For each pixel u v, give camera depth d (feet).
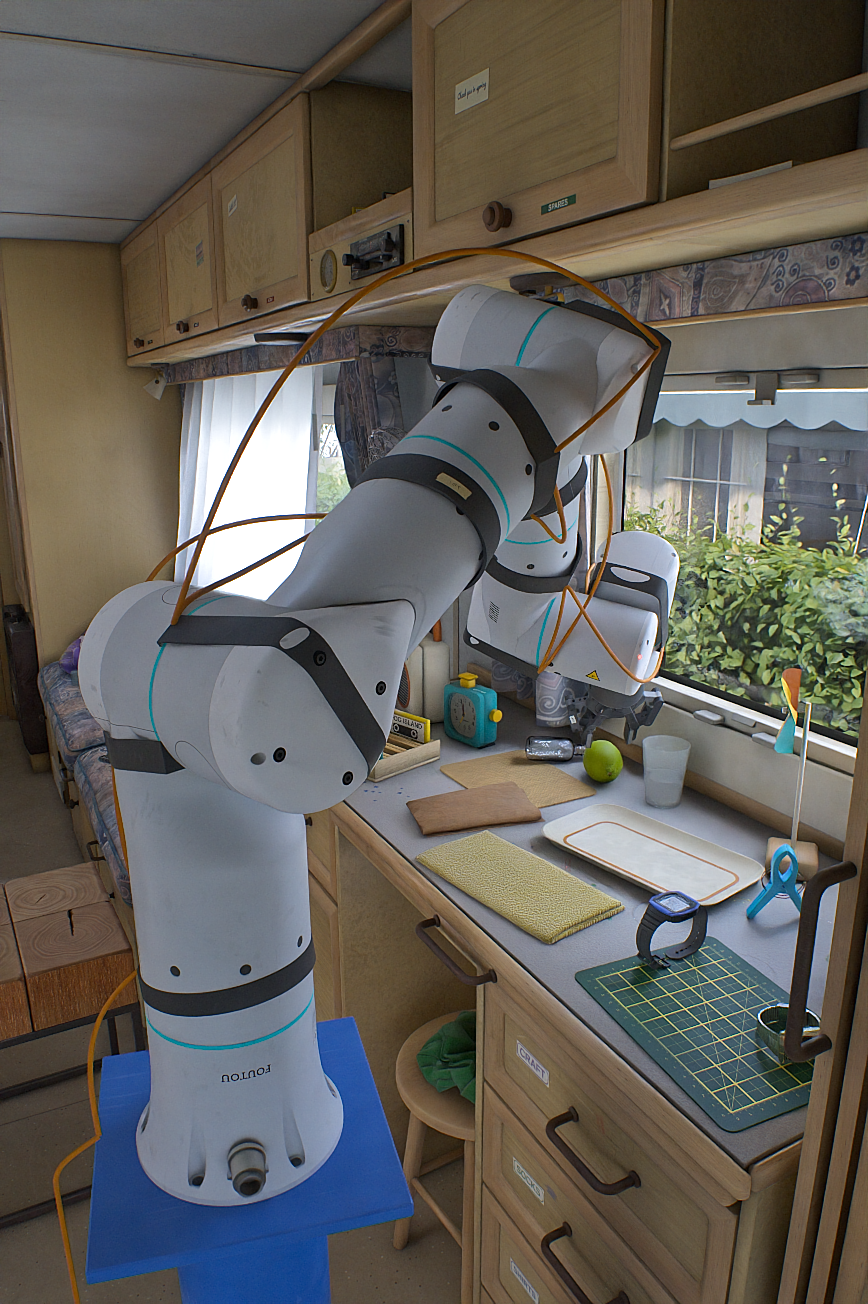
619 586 3.499
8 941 5.102
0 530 12.919
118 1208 2.069
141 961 2.086
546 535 3.016
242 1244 1.988
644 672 3.508
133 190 8.081
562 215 3.364
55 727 9.168
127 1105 2.394
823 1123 2.030
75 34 4.643
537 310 2.452
